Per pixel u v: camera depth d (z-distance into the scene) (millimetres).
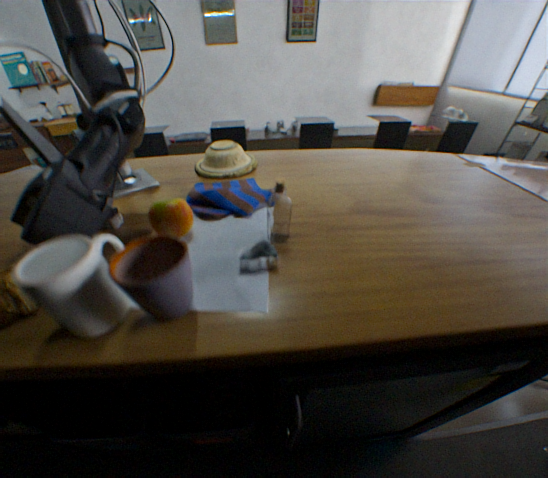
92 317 252
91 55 313
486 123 2323
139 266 273
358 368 317
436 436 952
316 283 322
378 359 325
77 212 317
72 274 216
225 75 2617
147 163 724
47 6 309
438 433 959
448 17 2322
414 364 317
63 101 2622
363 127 3062
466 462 879
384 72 2688
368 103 2923
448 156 701
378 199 496
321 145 2372
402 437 928
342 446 949
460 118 2341
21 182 673
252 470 903
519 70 1875
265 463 918
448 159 681
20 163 2689
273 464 915
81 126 460
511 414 989
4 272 299
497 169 623
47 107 2642
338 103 2906
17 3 1981
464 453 901
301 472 892
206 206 484
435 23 2360
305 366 322
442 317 274
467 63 2356
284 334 266
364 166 641
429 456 904
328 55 2546
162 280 216
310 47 2485
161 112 2825
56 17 321
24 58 2281
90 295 239
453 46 2513
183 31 2306
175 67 2520
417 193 514
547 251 358
